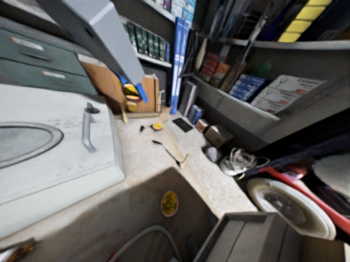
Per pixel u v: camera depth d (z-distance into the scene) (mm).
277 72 1100
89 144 197
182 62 1517
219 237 213
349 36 766
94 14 114
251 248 153
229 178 1246
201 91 1944
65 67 1126
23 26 1057
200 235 261
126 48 144
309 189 940
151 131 474
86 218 239
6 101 260
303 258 138
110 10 119
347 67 881
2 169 177
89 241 222
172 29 1539
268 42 923
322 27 890
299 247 146
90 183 224
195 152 1404
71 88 1238
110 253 217
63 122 251
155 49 1357
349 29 766
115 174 248
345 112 1142
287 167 1036
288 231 153
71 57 1099
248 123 1358
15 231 222
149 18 1372
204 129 1773
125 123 468
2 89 281
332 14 867
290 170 942
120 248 222
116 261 202
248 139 1403
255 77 1028
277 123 1155
